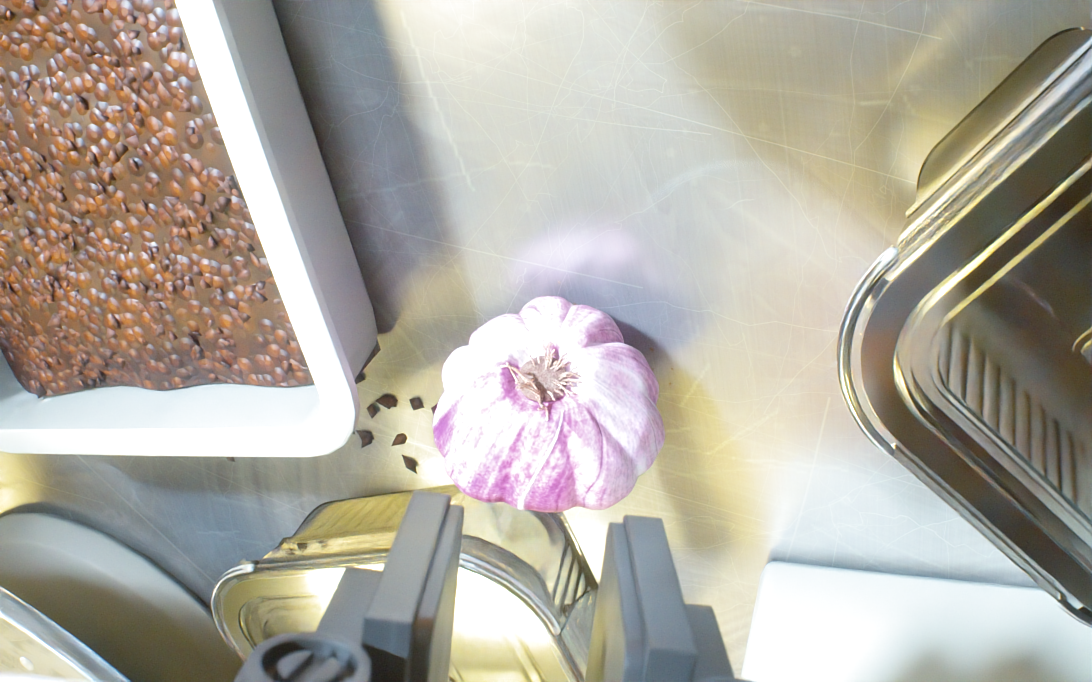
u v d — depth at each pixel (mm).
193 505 359
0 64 253
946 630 250
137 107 243
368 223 267
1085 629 242
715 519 284
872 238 225
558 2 219
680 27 214
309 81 250
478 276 265
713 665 108
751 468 271
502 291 266
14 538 395
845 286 234
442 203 257
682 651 95
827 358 246
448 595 118
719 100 220
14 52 249
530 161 243
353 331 264
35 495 394
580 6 218
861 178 219
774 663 248
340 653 94
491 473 230
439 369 287
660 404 269
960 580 266
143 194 261
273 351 273
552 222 250
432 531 118
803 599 267
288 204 224
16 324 306
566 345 231
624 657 98
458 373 239
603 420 229
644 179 236
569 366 233
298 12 240
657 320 255
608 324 241
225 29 204
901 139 211
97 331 290
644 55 220
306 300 234
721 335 252
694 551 293
